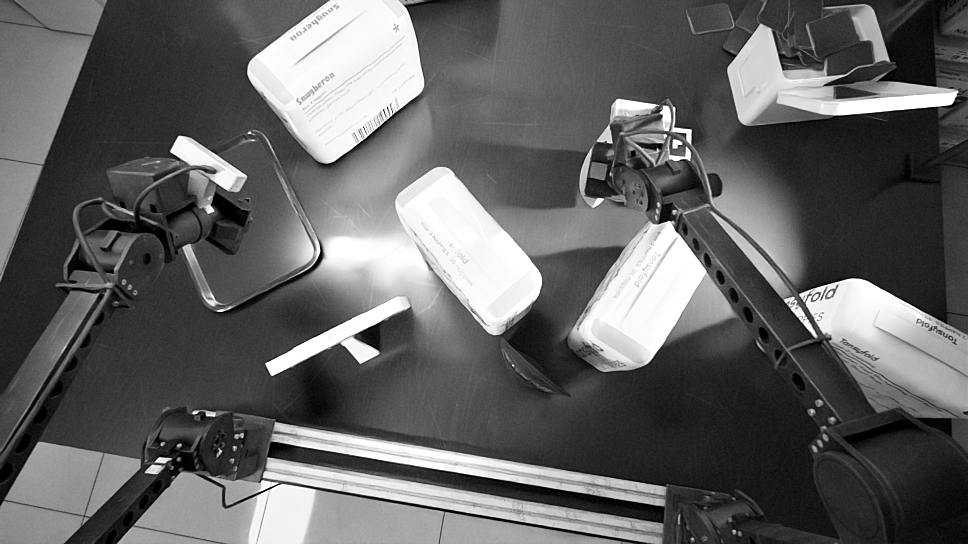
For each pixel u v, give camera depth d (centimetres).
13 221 187.0
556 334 96.5
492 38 110.9
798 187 103.1
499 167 104.1
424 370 95.1
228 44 110.6
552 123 106.3
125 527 59.9
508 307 73.8
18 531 163.5
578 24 111.7
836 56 93.8
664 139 67.0
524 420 93.1
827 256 99.9
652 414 93.3
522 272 74.0
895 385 75.2
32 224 101.5
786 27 92.2
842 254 100.0
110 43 110.8
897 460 36.3
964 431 170.1
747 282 50.8
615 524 86.3
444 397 94.0
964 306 179.6
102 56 110.0
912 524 35.0
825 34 92.4
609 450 91.9
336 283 98.8
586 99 107.6
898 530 35.0
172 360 95.5
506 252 74.7
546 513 86.7
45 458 168.5
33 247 100.5
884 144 105.2
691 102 107.4
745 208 102.1
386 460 88.8
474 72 109.0
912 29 111.4
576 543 162.7
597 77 108.7
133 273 55.4
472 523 164.0
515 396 94.0
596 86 108.3
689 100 107.5
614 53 110.0
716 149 105.0
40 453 168.8
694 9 112.1
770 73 94.2
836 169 104.0
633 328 72.2
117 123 106.5
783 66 94.9
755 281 50.7
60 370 46.2
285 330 96.8
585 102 107.4
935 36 146.1
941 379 70.6
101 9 184.1
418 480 90.8
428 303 97.9
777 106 99.4
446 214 75.6
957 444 36.5
